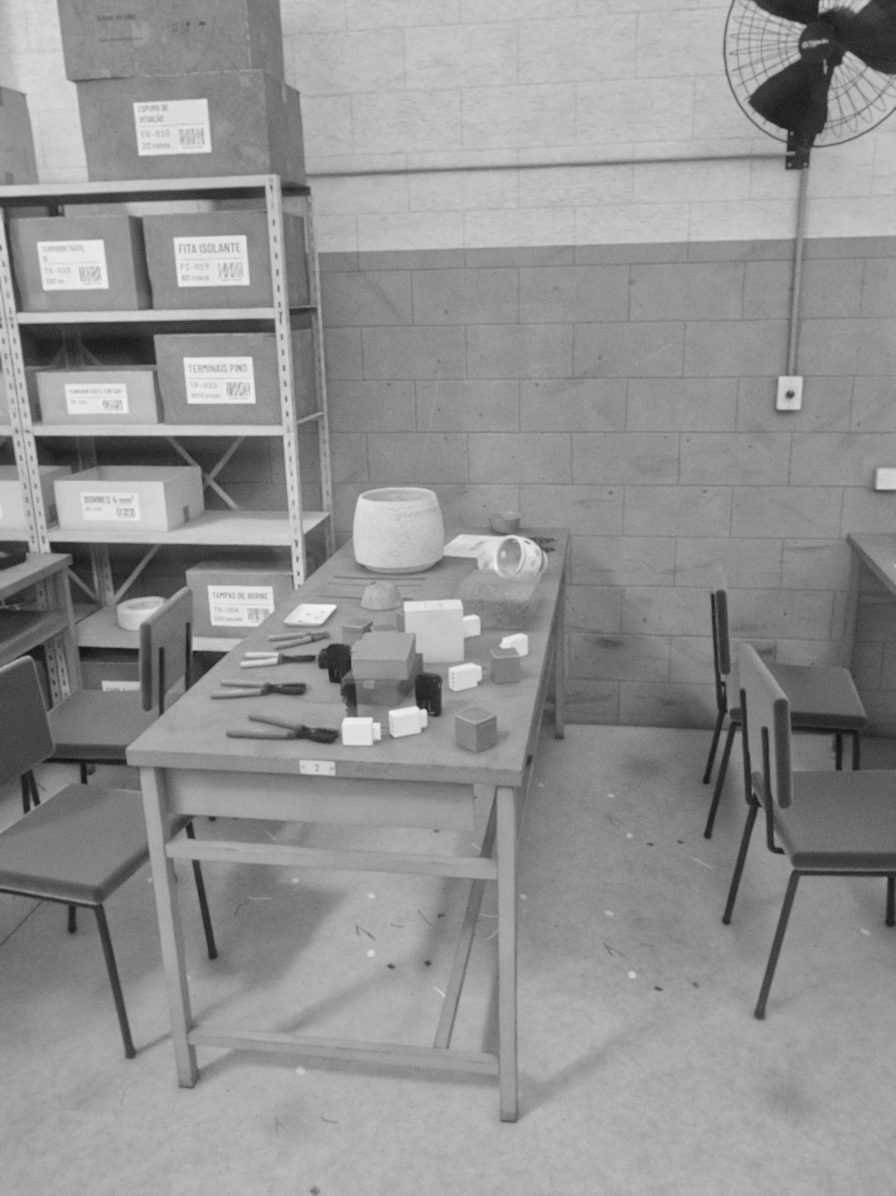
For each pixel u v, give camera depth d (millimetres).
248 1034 2212
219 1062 2337
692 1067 2290
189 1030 2229
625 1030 2409
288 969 2654
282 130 3215
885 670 3848
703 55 3342
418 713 2037
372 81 3524
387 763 1926
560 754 3844
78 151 3752
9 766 2489
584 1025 2428
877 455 3624
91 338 3956
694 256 3526
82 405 3466
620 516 3834
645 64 3376
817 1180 1994
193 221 3207
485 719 1956
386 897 2961
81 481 3555
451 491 3909
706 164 3436
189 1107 2210
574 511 3856
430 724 2092
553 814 3407
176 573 4194
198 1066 2327
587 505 3842
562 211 3551
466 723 1957
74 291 3336
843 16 2975
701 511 3781
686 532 3813
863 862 2273
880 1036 2371
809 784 2597
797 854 2289
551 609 2825
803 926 2783
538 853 3173
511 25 3405
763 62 3321
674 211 3494
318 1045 2175
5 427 3492
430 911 2889
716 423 3679
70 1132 2150
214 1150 2097
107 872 2271
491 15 3406
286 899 2962
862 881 2986
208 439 4002
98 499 3563
